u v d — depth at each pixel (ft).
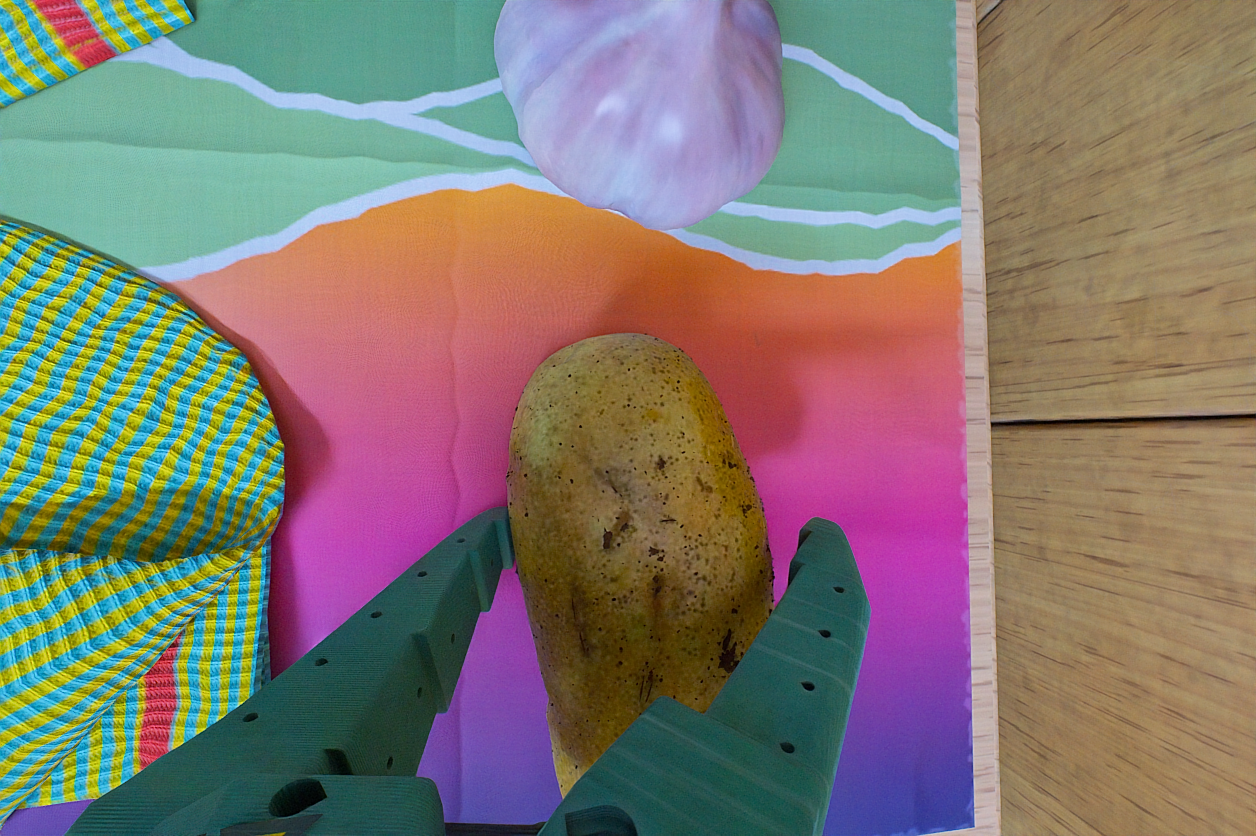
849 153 0.502
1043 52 0.587
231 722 0.241
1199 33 0.452
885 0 0.512
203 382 0.392
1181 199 0.465
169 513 0.379
